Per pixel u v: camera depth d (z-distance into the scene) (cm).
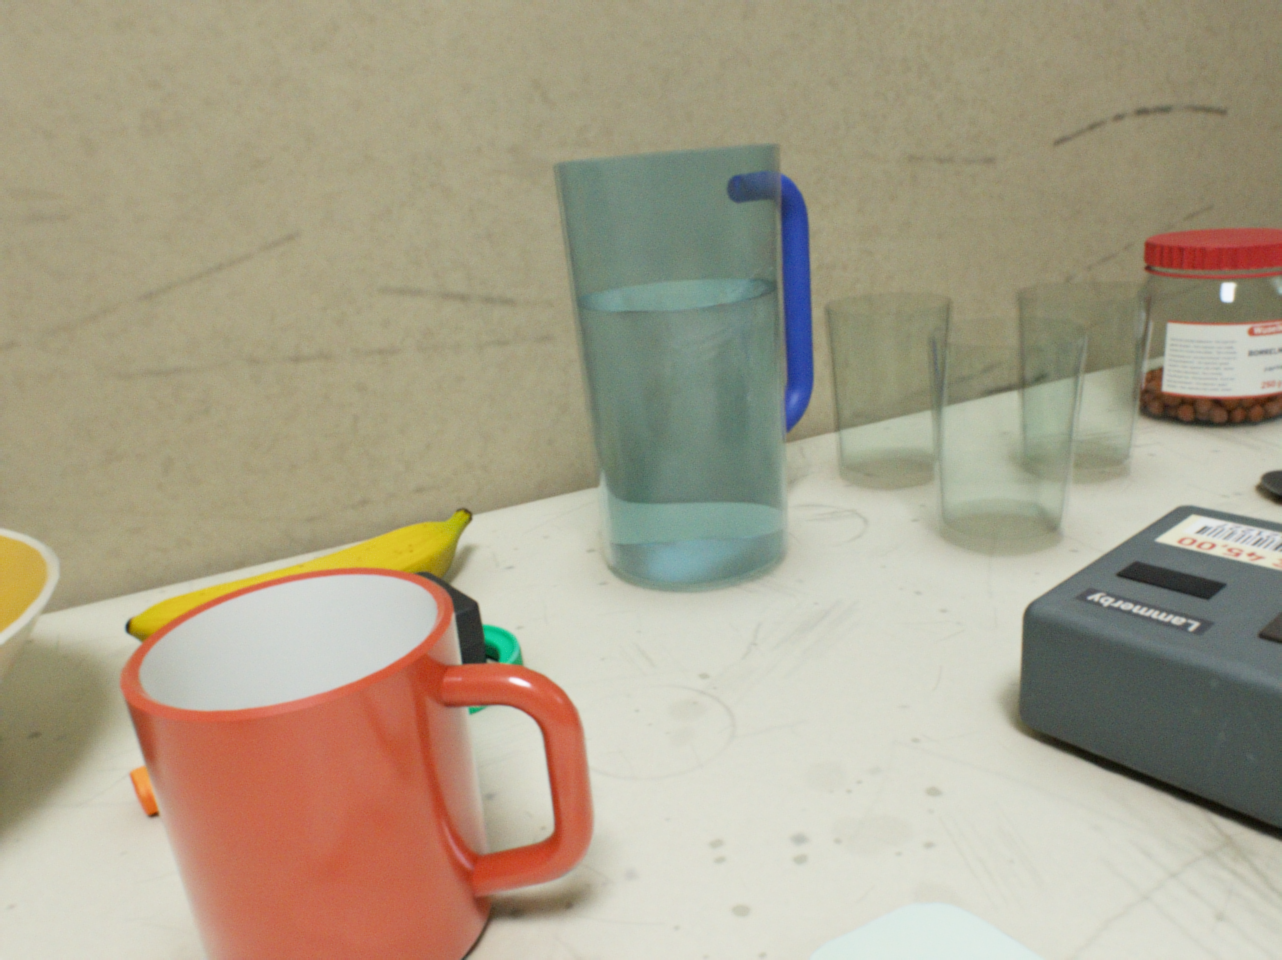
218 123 51.2
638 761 35.5
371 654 30.3
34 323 50.0
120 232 50.6
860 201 68.8
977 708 36.8
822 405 71.8
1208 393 63.6
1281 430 63.3
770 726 36.9
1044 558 48.5
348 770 23.3
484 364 60.4
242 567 57.4
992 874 28.8
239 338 54.2
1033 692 33.7
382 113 54.4
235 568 57.3
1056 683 32.9
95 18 47.9
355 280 56.0
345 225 55.1
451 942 26.5
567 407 63.5
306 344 55.8
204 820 23.3
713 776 34.3
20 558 40.1
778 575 49.2
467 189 57.4
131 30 48.6
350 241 55.4
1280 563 34.2
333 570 29.6
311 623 29.8
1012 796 32.0
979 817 31.2
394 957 25.2
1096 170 77.1
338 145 53.9
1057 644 32.5
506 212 58.6
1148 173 79.5
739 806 32.7
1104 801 31.4
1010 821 30.9
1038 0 70.8
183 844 24.2
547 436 63.4
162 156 50.5
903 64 67.5
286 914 24.0
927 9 67.2
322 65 52.6
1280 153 85.4
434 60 54.8
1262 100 82.9
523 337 61.0
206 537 56.2
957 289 74.3
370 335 57.1
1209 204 83.4
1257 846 28.9
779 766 34.5
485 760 36.4
